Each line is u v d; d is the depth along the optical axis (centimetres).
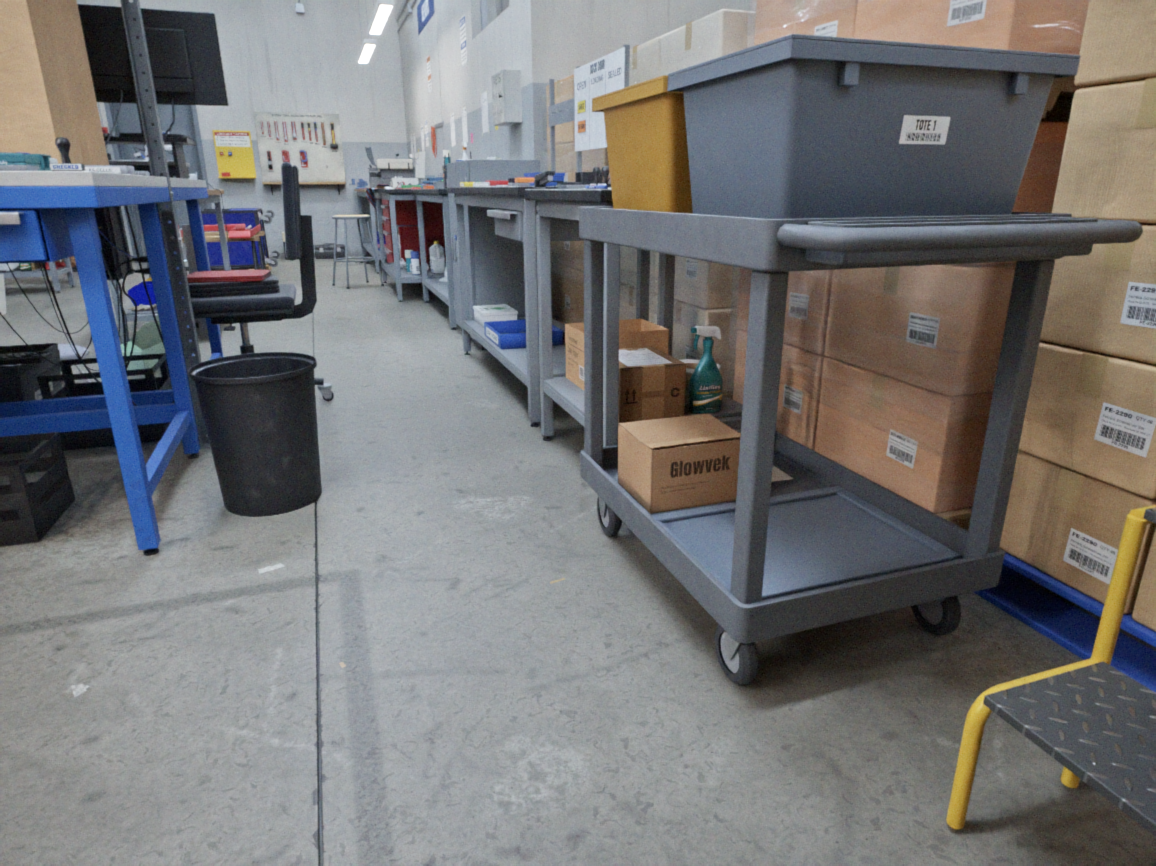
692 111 131.7
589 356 187.1
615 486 175.9
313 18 929.8
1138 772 86.2
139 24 229.9
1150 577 135.0
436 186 491.4
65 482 219.7
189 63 266.5
